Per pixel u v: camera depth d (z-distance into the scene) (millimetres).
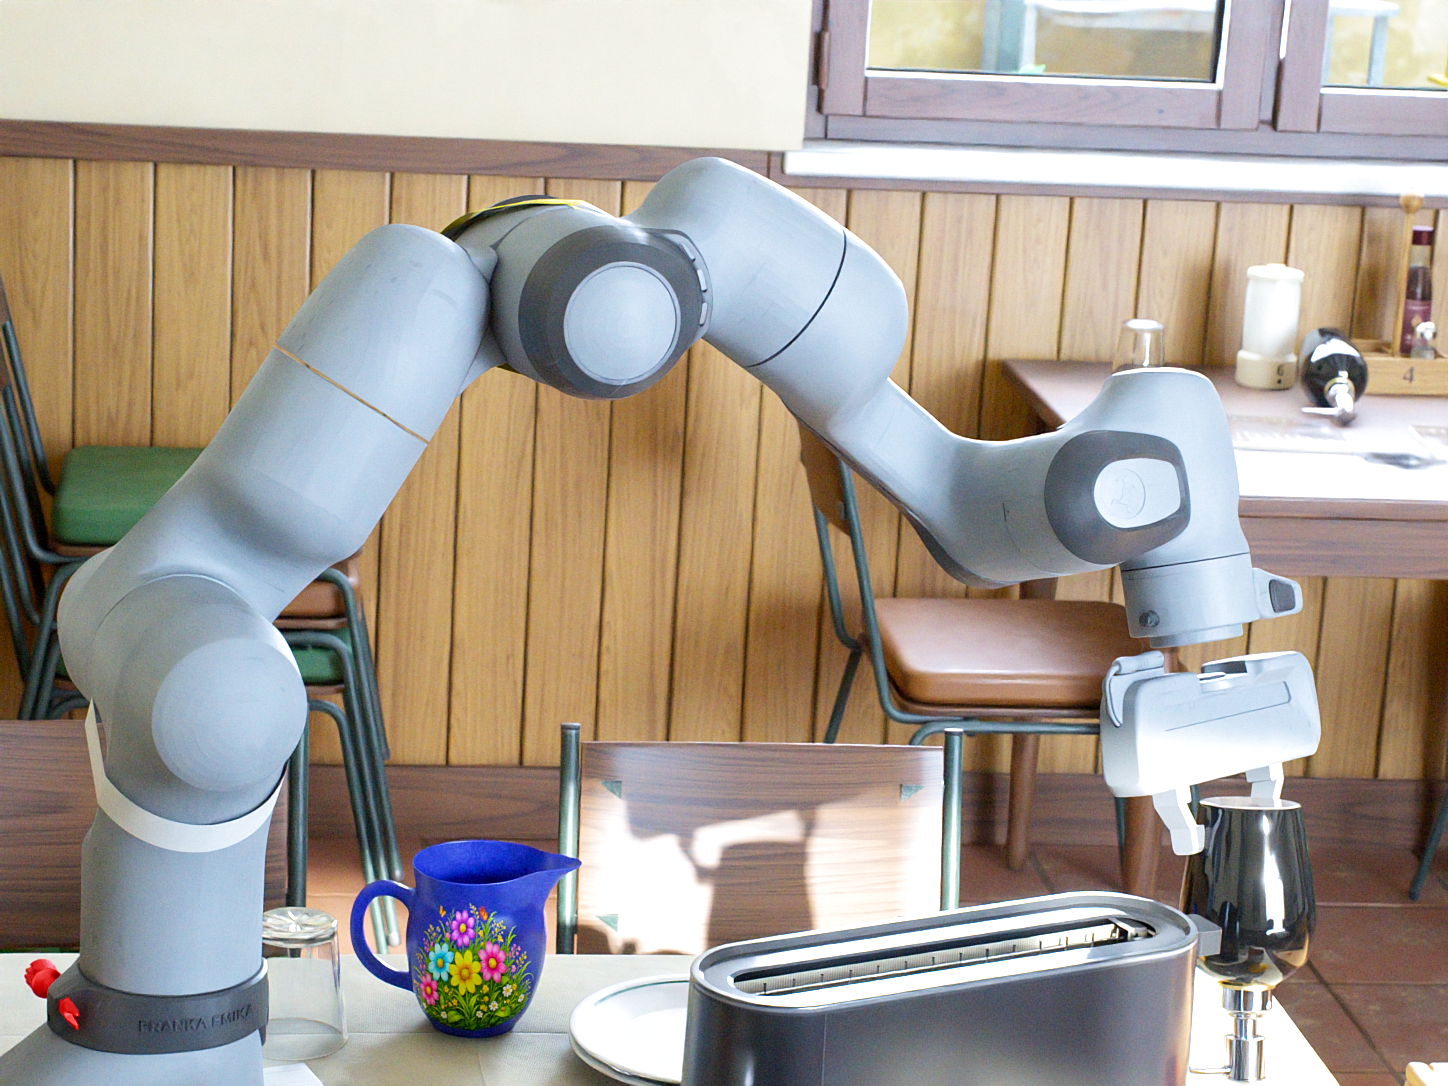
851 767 2989
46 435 4910
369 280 2079
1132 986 2148
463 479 5001
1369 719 5270
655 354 2078
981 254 5012
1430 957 4884
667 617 5092
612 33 4865
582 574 5059
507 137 4883
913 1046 2076
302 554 2108
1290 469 4402
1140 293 5056
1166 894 5066
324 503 2073
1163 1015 2166
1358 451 4526
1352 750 5280
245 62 4812
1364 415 4750
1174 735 2321
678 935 2973
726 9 4876
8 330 4603
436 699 5079
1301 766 5276
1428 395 4906
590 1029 2442
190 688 1999
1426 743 5291
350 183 4872
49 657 4342
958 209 4991
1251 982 2344
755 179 2168
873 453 2328
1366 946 4911
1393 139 5163
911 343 5035
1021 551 2319
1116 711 2304
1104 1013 2142
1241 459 4442
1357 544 4340
